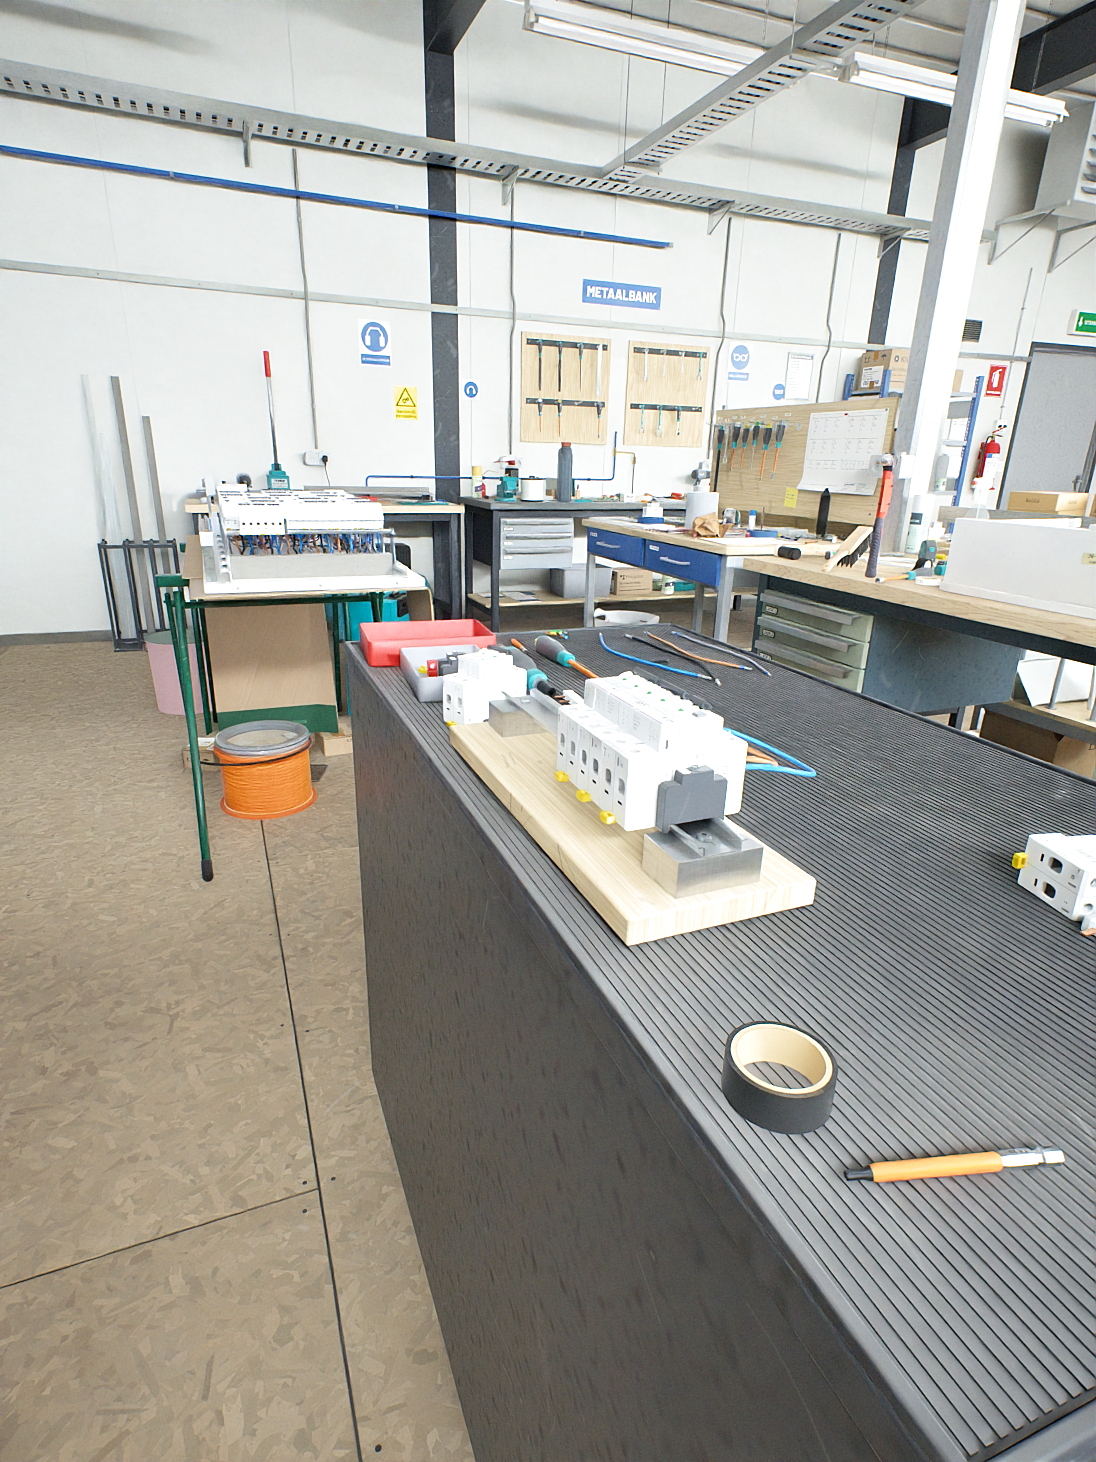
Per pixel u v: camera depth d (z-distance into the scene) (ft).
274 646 10.626
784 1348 0.982
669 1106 1.180
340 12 14.590
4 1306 3.810
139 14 13.612
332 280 15.846
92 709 12.200
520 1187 1.996
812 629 8.055
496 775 2.111
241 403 15.933
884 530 9.644
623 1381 1.488
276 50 14.420
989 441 23.350
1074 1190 1.040
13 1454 3.272
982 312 21.819
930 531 11.308
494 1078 2.119
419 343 16.795
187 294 15.049
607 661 3.611
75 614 16.036
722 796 1.637
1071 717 8.344
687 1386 1.242
